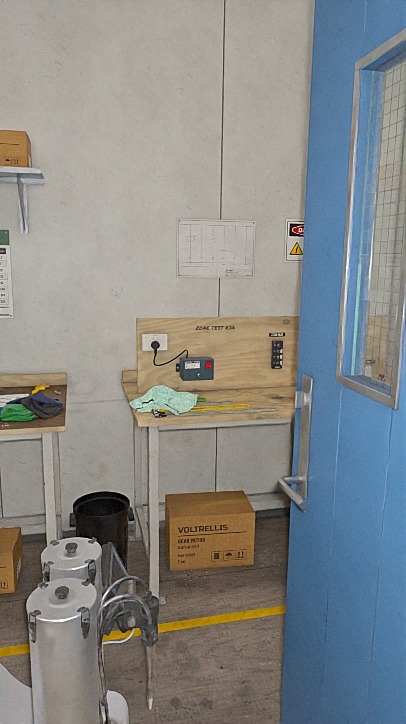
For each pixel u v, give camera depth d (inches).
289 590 48.96
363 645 36.30
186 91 100.50
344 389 37.72
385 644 33.64
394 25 30.64
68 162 97.91
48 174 97.48
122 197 101.32
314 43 40.52
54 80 94.83
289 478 44.47
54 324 102.72
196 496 107.33
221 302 109.86
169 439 112.77
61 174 98.01
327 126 38.92
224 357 101.19
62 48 94.19
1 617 86.71
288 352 104.16
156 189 102.54
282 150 106.96
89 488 110.58
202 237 106.27
